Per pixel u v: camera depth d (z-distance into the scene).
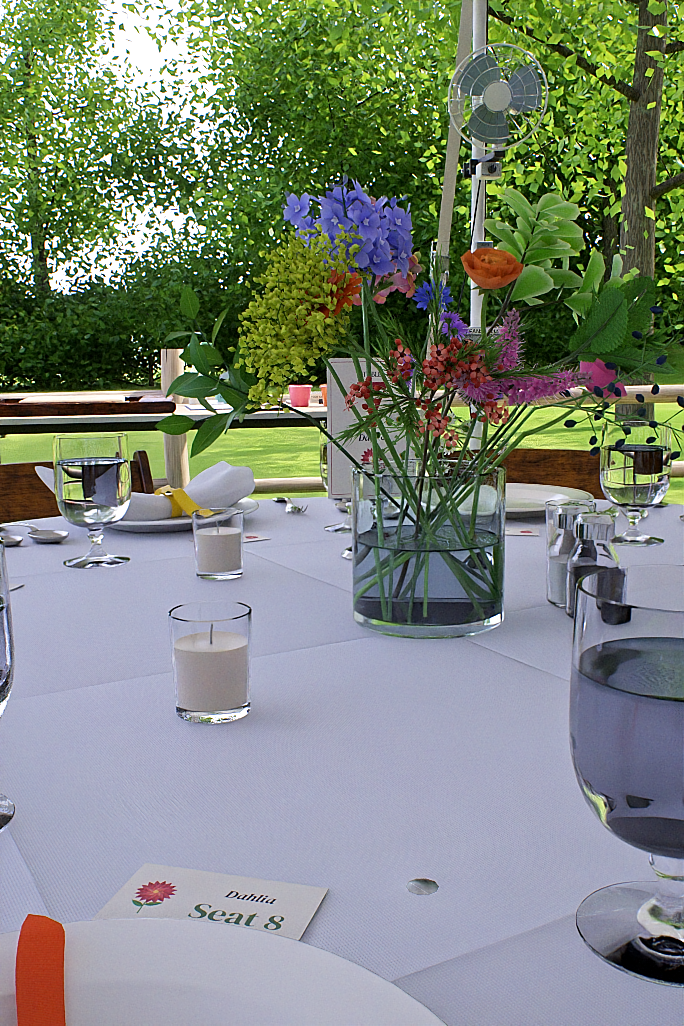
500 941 0.388
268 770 0.548
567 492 1.447
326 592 0.949
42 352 26.265
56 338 26.712
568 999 0.353
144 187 30.763
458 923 0.400
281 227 24.690
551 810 0.497
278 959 0.342
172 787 0.528
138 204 30.085
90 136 32.411
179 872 0.439
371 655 0.752
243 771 0.547
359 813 0.496
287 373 0.703
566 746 0.577
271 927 0.396
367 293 0.819
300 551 1.144
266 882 0.430
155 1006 0.330
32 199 29.012
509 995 0.355
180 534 1.258
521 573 1.020
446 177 3.817
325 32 25.938
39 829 0.483
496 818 0.489
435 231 26.529
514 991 0.358
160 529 1.262
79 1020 0.327
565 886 0.427
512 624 0.832
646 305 0.765
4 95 27.629
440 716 0.626
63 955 0.342
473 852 0.456
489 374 0.662
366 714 0.631
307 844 0.465
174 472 4.788
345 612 0.876
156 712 0.638
